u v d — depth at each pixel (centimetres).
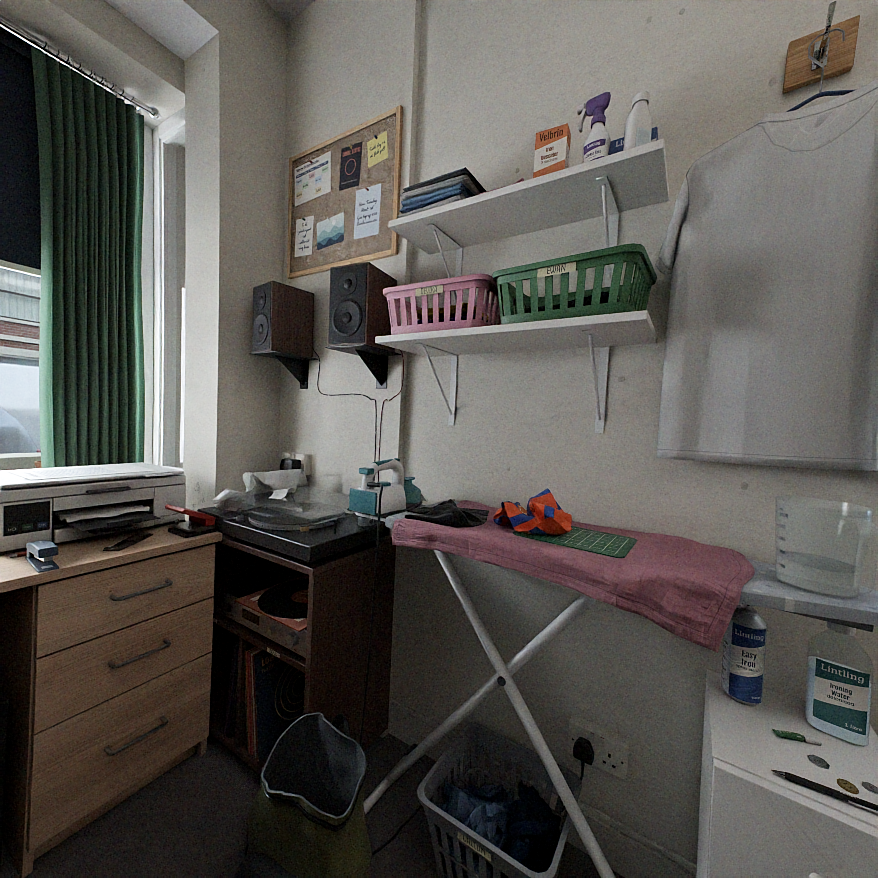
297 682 137.1
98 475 123.1
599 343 101.0
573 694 111.9
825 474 84.0
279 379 173.3
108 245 153.1
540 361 115.4
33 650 97.3
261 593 134.3
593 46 107.0
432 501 136.1
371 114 144.0
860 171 76.1
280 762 98.8
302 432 166.9
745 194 84.8
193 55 154.9
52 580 96.7
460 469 130.1
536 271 90.6
